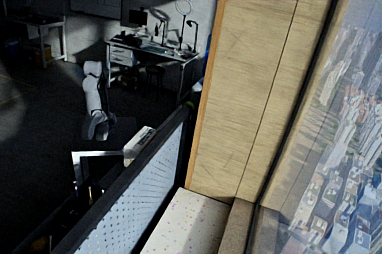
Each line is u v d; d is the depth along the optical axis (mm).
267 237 523
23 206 1965
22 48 5073
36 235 931
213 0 3449
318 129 403
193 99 2211
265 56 665
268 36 639
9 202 1968
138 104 3748
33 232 939
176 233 807
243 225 814
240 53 684
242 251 730
